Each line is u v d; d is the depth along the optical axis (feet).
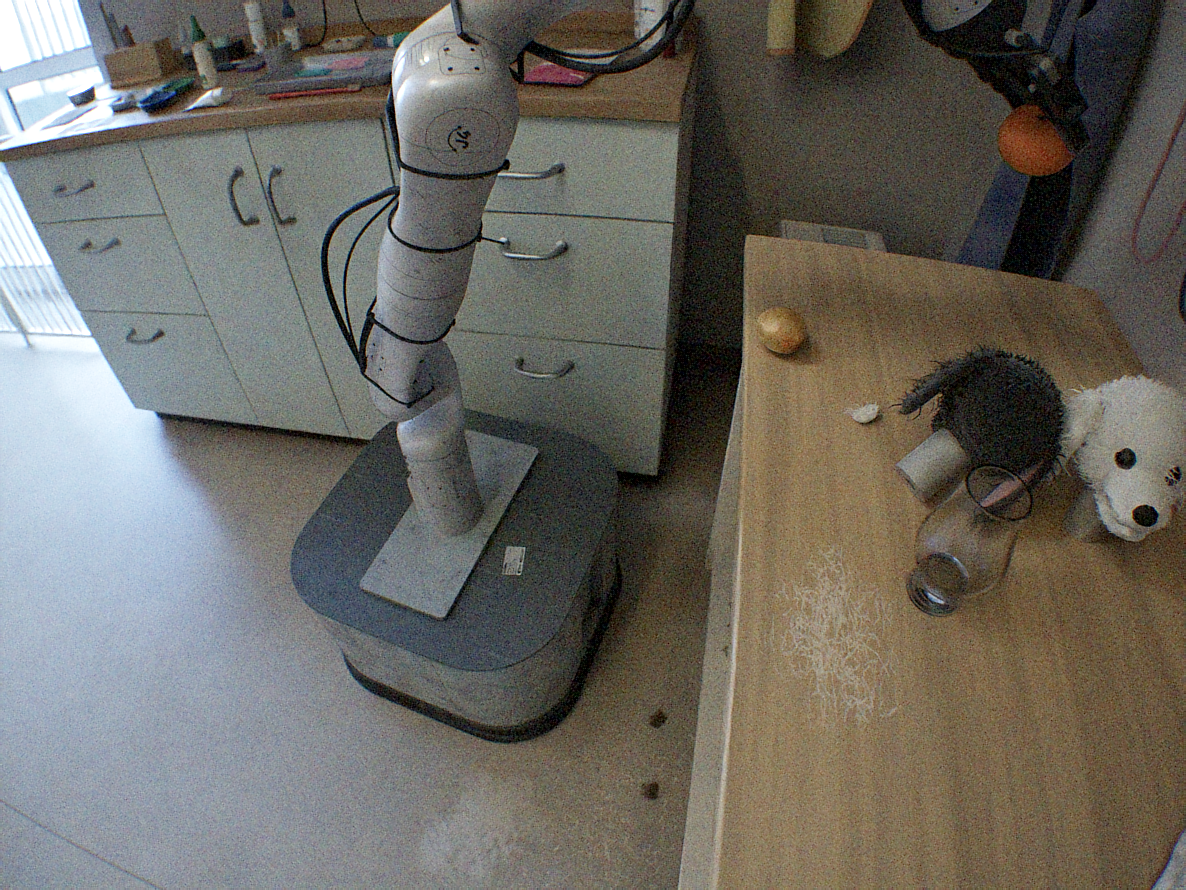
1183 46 1.734
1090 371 2.053
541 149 2.950
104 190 3.406
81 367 5.934
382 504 3.418
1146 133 2.042
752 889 1.032
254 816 3.094
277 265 3.686
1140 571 1.466
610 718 3.584
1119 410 1.321
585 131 2.852
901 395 1.947
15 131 5.438
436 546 3.193
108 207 3.501
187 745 3.343
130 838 2.910
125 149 3.176
